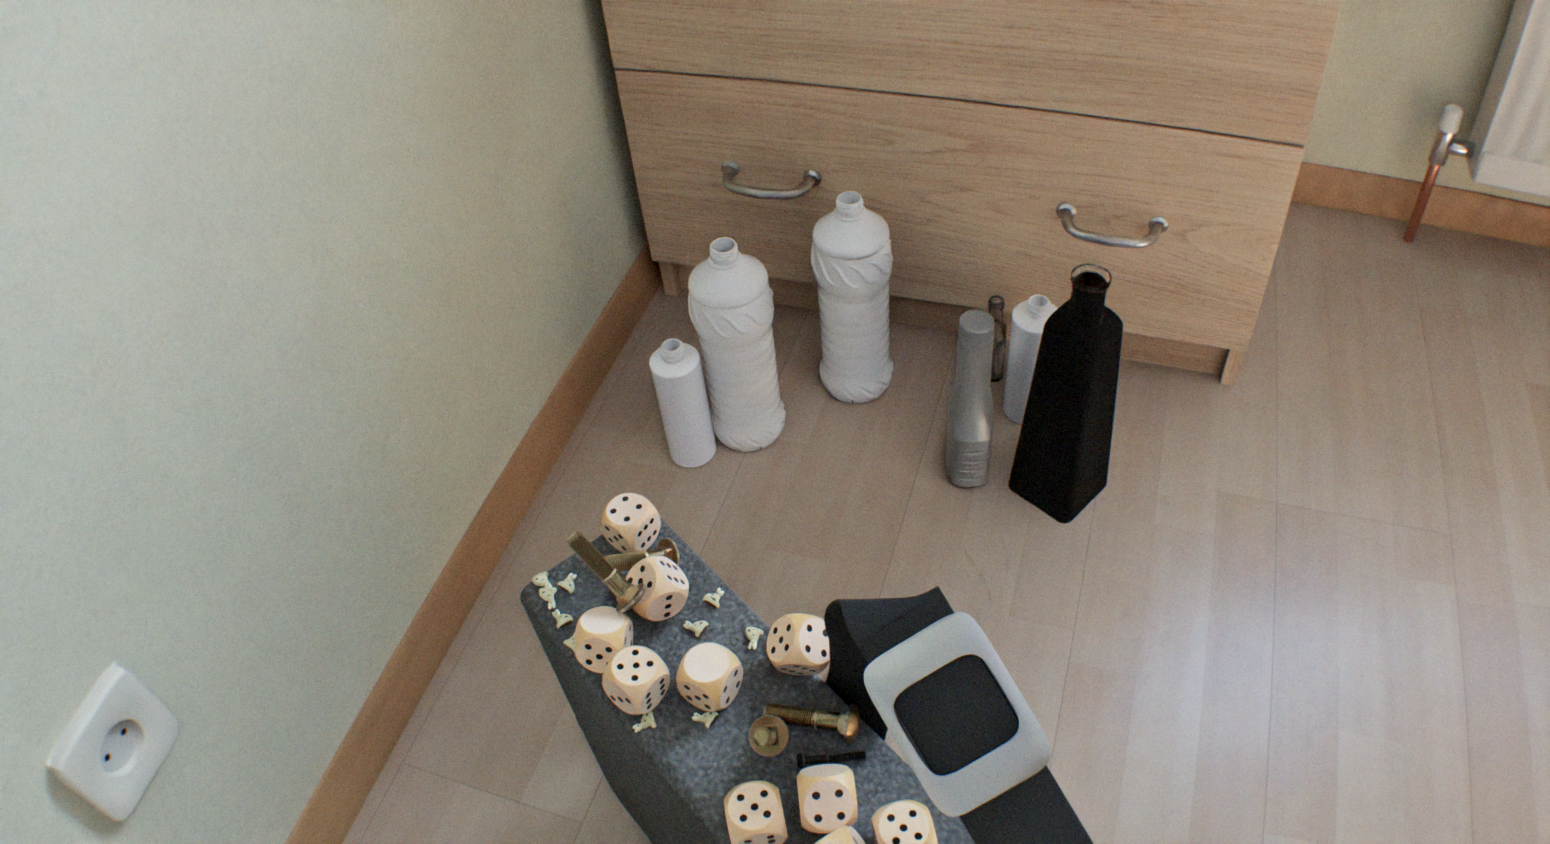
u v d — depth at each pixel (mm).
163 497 668
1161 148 1003
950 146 1076
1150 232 1048
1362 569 1026
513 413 1119
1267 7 870
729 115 1129
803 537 1105
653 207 1256
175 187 633
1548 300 1279
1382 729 907
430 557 1008
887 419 1210
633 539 681
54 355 564
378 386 886
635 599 624
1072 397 986
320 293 793
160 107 607
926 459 1166
